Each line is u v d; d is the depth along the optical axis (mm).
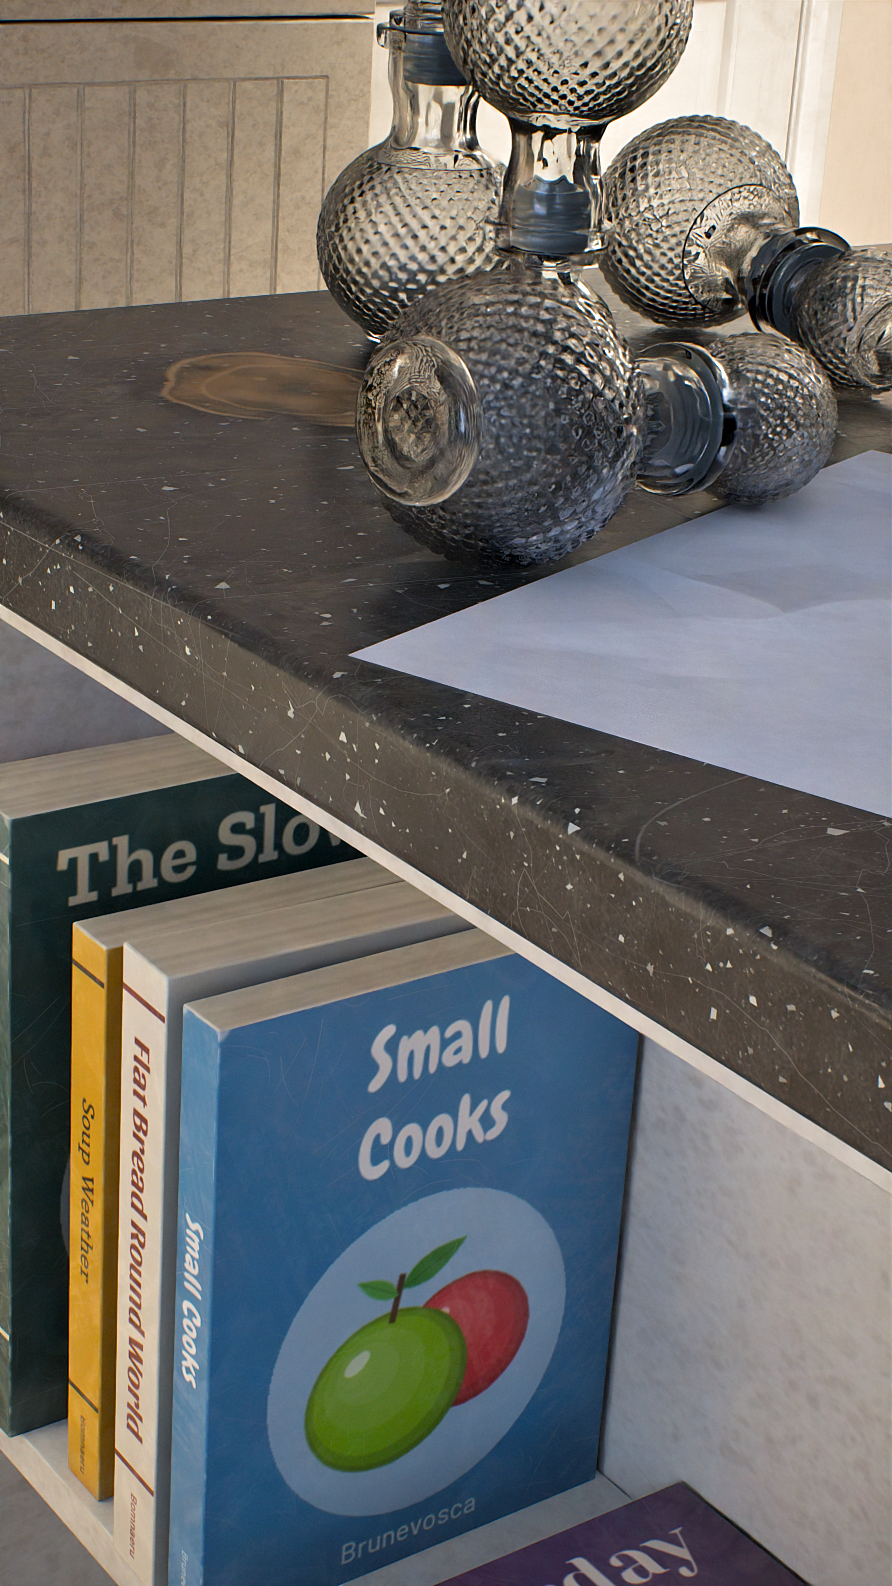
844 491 868
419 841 652
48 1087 966
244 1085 838
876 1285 868
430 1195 905
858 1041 533
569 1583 915
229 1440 888
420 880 694
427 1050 881
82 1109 933
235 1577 913
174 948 864
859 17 3531
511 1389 965
